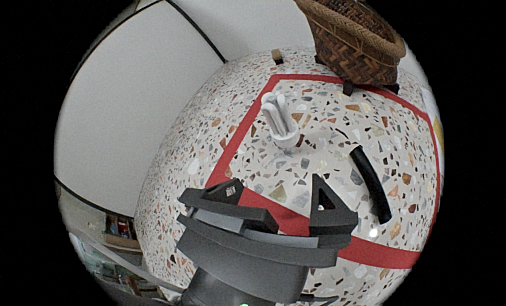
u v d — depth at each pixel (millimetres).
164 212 327
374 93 160
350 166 155
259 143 259
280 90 302
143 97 420
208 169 300
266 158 237
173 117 605
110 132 319
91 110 174
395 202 85
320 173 178
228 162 277
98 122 238
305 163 197
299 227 159
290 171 204
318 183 81
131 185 476
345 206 56
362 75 132
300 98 259
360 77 140
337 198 64
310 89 256
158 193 391
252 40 476
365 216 113
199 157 339
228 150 293
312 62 301
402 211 67
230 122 337
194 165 336
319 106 226
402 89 95
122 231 1314
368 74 119
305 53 345
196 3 208
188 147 395
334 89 222
